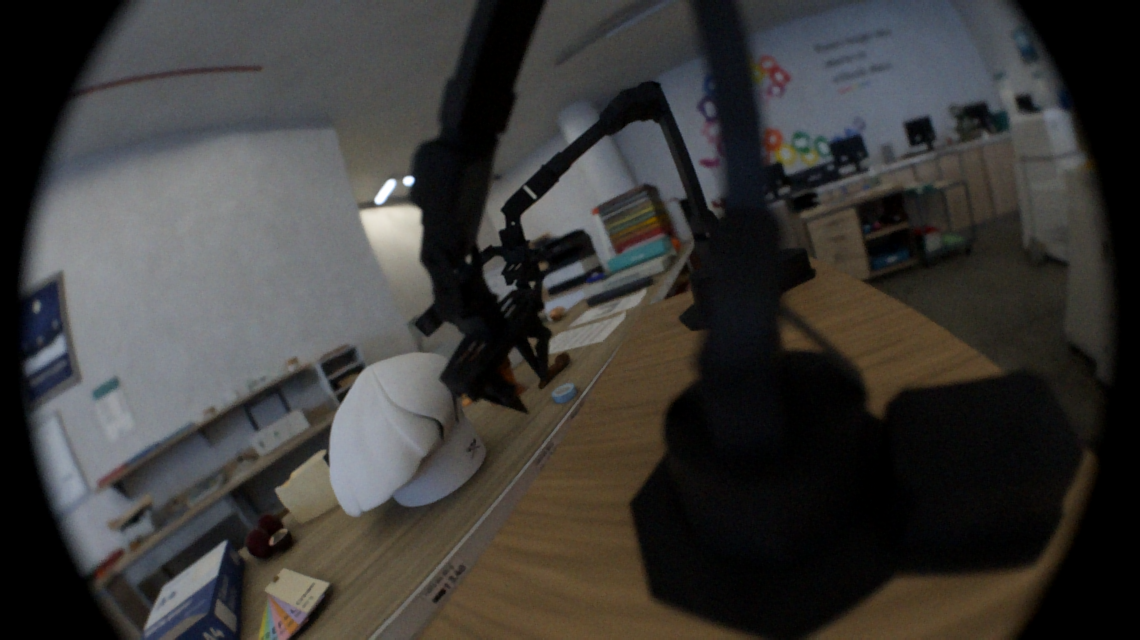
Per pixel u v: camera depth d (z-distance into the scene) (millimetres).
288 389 1933
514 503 356
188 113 1003
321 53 1640
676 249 2031
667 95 5104
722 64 84
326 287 2431
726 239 104
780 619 81
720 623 96
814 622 70
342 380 2137
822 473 92
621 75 4643
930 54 1841
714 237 106
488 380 285
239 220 1722
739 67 81
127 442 601
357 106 2681
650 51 4002
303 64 1613
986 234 1164
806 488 94
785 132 4351
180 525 607
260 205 1906
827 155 4105
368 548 297
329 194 2565
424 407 356
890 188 1484
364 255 2844
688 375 383
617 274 1718
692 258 3023
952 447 65
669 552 154
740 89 85
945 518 53
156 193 961
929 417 87
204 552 839
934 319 1080
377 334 2801
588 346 826
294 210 2216
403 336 3049
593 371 633
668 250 1705
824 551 100
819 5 2583
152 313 980
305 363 2120
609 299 1393
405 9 1713
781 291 89
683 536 161
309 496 417
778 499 99
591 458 306
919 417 92
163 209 1047
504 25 132
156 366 966
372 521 363
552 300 2554
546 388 654
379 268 2973
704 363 110
